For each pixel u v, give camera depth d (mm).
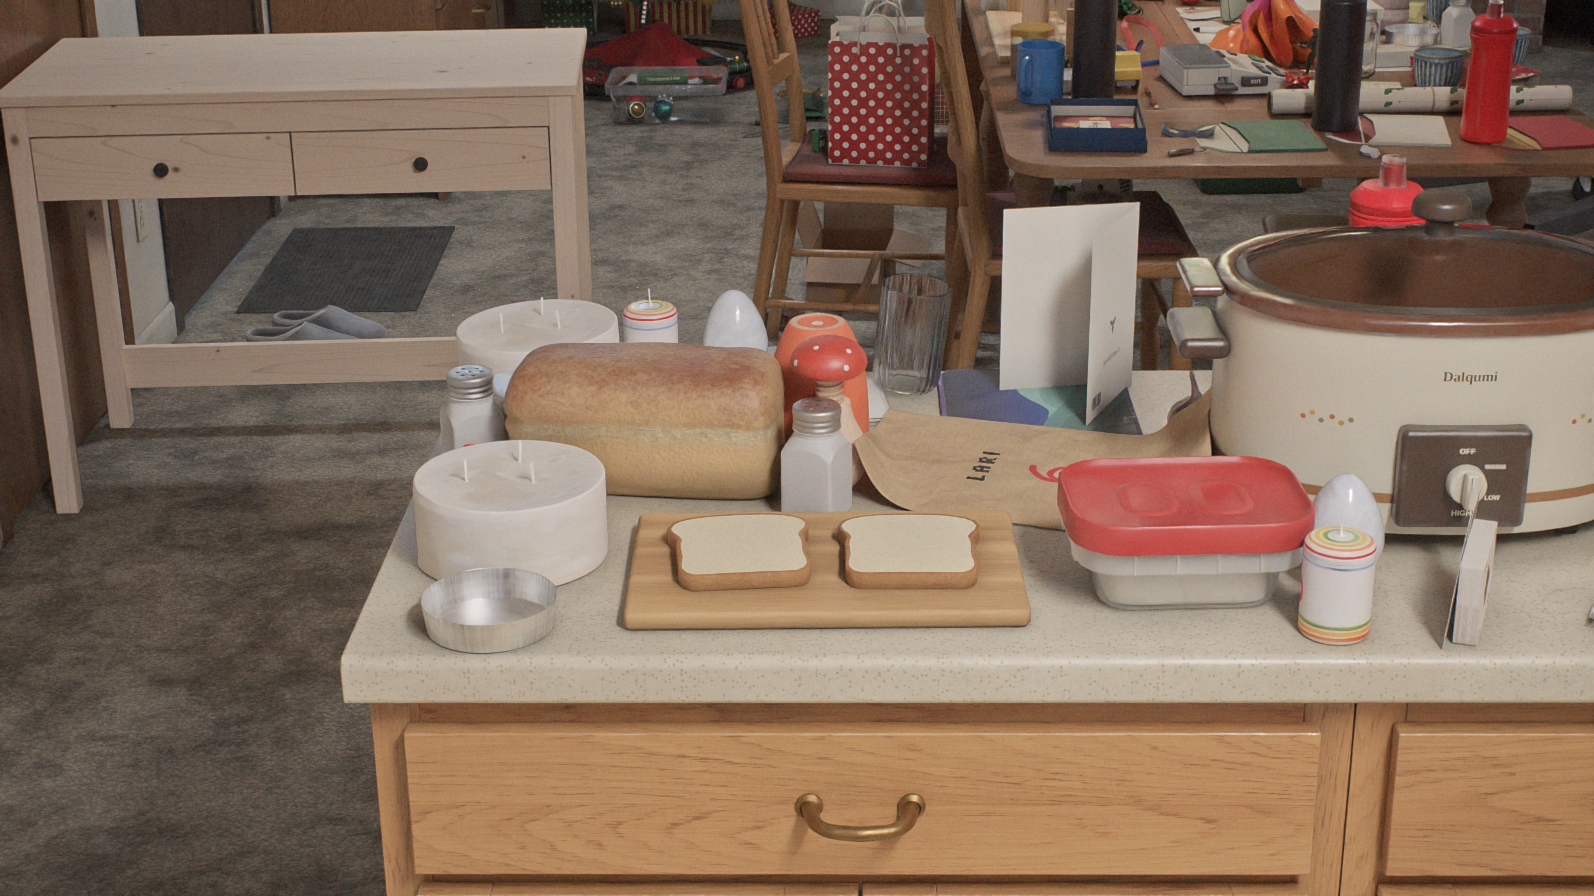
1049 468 1982
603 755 1705
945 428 2073
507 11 8289
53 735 3465
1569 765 1692
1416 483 1776
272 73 4106
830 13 8485
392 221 6045
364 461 4479
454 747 1705
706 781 1711
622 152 6691
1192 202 6135
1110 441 2039
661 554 1796
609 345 1951
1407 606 1732
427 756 1708
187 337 5187
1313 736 1688
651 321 2160
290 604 3883
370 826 3210
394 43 4337
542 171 4059
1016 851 1728
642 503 1932
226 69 4141
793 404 1982
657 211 6107
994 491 1935
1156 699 1669
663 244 5826
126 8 4864
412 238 5890
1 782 3335
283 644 3741
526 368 1914
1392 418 1774
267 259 5740
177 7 5237
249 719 3505
